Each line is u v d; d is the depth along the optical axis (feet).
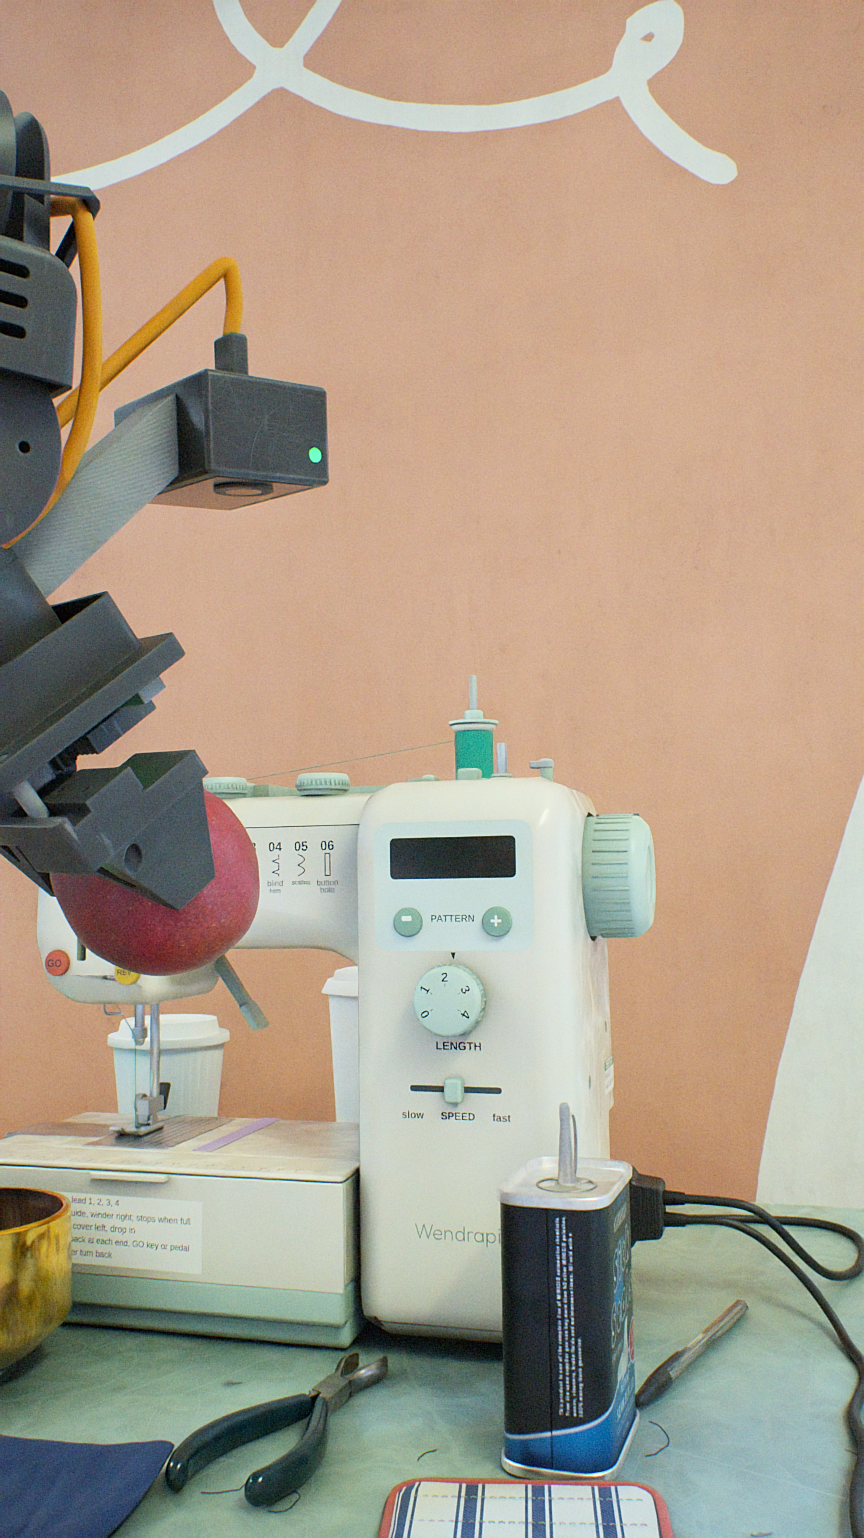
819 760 3.290
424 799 2.099
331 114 3.854
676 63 3.563
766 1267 2.454
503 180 3.678
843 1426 1.734
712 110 3.522
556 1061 1.981
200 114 3.984
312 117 3.872
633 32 3.607
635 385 3.515
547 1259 1.610
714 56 3.534
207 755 3.781
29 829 1.067
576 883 2.093
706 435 3.447
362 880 2.096
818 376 3.377
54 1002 3.852
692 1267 2.461
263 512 3.800
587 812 2.243
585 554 3.512
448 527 3.632
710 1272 2.428
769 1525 1.471
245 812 2.285
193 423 1.268
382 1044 2.047
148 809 1.088
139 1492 1.516
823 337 3.382
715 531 3.417
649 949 3.368
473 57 3.739
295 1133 2.398
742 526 3.398
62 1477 1.579
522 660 3.536
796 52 3.471
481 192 3.694
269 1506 1.534
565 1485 1.546
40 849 1.081
